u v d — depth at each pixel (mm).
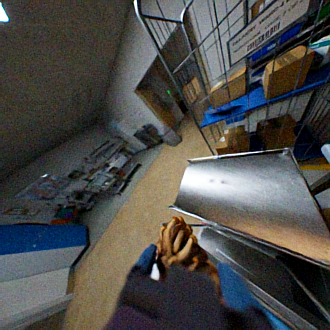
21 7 733
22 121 1579
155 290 63
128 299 57
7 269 1230
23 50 927
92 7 1021
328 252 188
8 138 1665
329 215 436
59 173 3523
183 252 110
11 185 2806
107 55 1685
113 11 1189
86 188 3808
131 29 1468
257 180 345
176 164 2071
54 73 1303
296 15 295
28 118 1613
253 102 601
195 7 1150
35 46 962
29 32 861
